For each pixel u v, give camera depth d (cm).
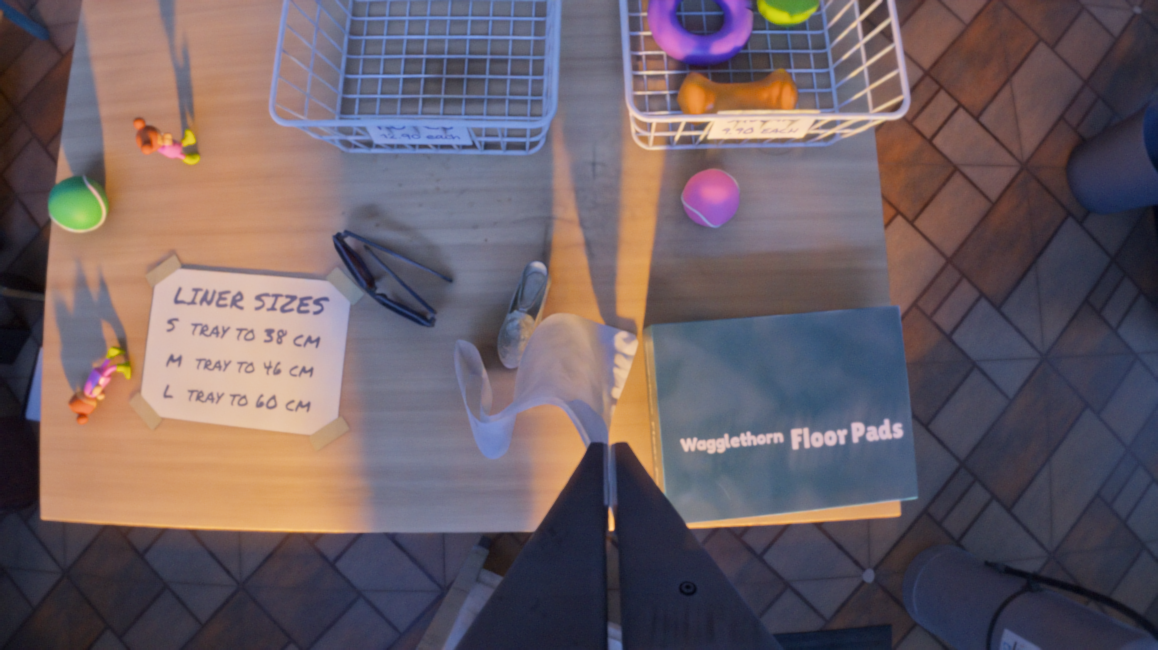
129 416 64.4
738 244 66.3
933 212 146.3
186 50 68.9
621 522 14.5
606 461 16.8
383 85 68.2
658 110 67.8
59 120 149.5
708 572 12.8
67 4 153.2
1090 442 140.2
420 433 64.3
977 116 148.9
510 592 12.6
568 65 68.4
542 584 12.8
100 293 65.9
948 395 141.6
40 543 138.0
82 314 65.6
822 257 66.1
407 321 65.5
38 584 136.9
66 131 67.9
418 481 63.7
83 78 68.6
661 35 65.3
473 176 67.1
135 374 64.9
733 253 66.2
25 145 148.9
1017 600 103.4
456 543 138.5
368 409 64.5
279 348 65.0
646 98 67.7
